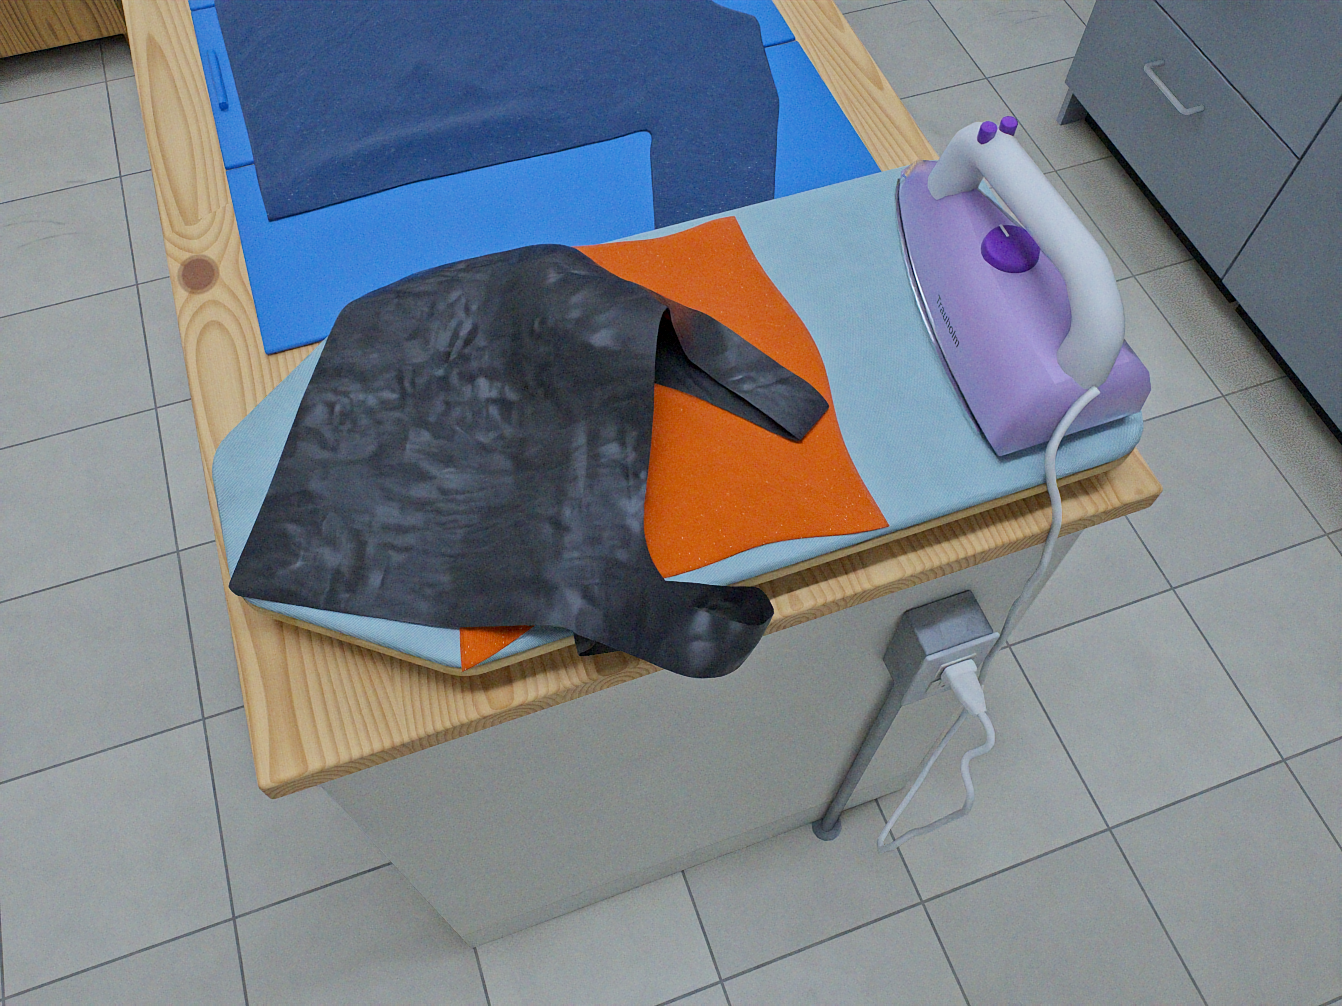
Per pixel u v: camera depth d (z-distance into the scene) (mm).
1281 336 1918
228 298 939
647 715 955
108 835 1589
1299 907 1564
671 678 899
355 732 749
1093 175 2298
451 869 1148
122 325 2059
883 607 934
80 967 1500
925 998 1497
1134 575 1827
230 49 1089
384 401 808
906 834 1136
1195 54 1919
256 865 1572
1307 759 1673
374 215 982
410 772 871
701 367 823
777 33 1118
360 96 1054
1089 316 705
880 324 856
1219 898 1569
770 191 1001
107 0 2324
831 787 1460
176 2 1136
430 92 1059
